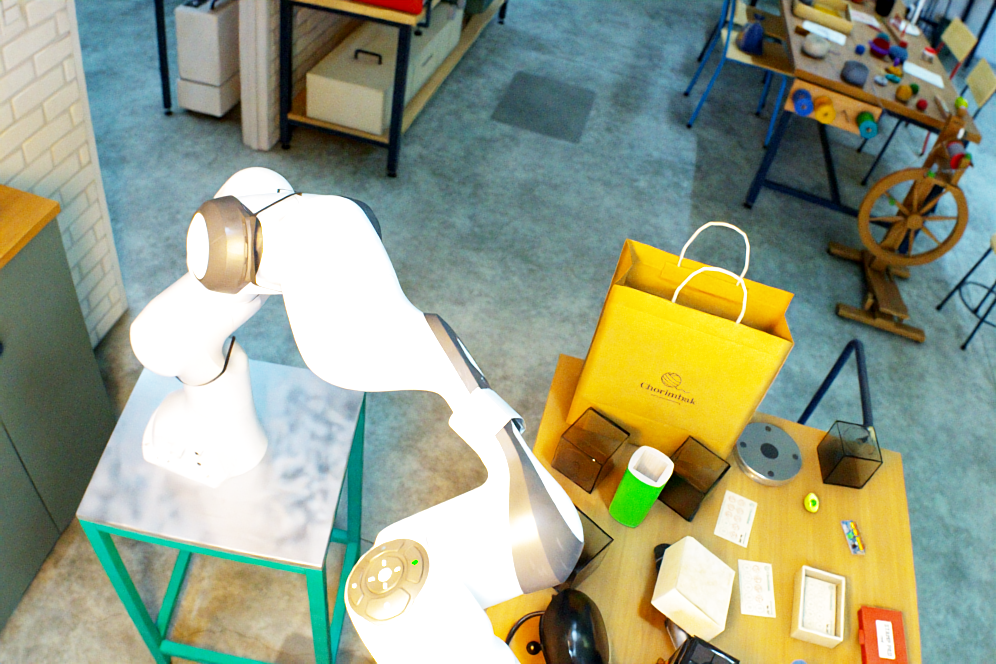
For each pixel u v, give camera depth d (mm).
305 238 696
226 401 1153
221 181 2987
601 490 1153
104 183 2864
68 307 1566
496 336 2628
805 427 1316
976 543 2305
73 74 1788
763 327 1140
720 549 1109
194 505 1208
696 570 993
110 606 1719
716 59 4748
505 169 3369
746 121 4166
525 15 4700
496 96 3842
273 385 1417
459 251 2915
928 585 2161
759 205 3540
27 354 1454
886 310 2919
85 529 1180
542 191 3294
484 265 2881
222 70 3142
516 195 3240
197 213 760
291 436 1343
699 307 1150
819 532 1157
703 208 3427
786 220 3492
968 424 2716
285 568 1197
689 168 3661
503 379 2495
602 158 3579
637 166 3584
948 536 2311
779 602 1056
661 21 5061
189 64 3116
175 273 2578
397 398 2365
